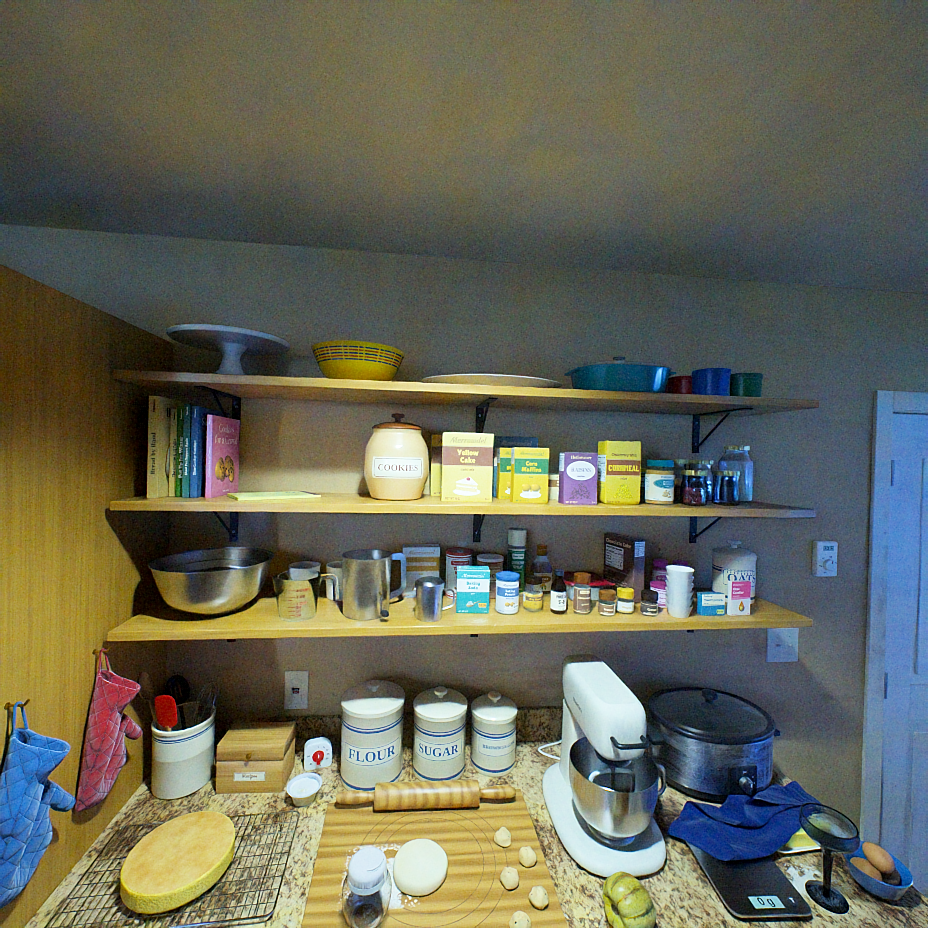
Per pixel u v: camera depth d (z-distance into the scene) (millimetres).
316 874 945
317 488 1372
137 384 1111
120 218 1219
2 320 773
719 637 1526
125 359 1104
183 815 1045
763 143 870
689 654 1515
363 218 1187
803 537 1558
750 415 1531
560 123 831
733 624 1207
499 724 1267
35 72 747
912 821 1627
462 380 1171
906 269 1412
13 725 793
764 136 851
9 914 816
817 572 1539
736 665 1535
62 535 918
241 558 1306
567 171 970
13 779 769
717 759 1178
